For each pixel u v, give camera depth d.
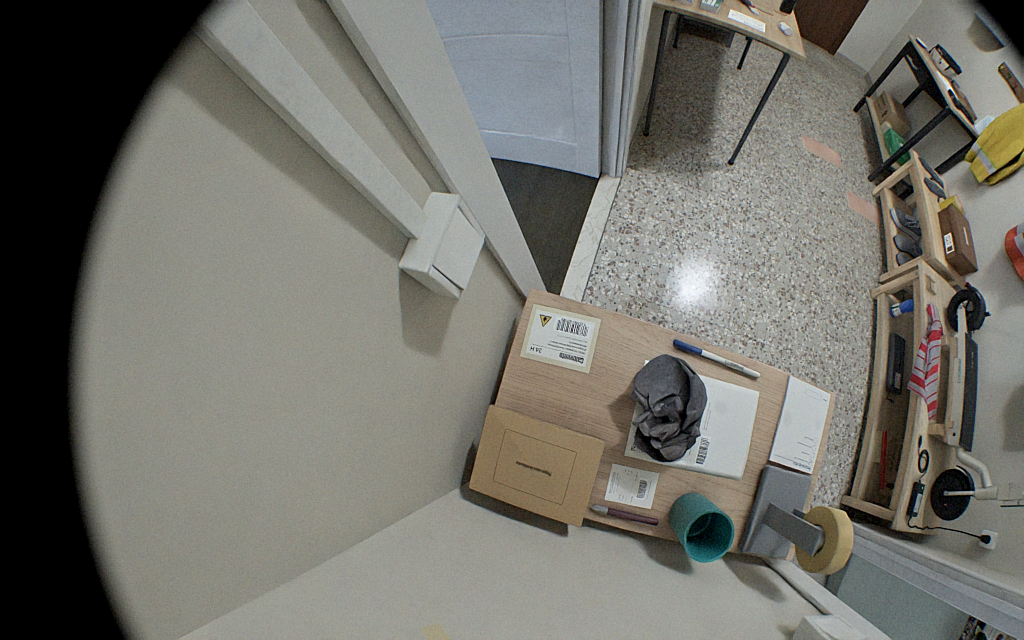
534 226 1.335
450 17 0.558
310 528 0.159
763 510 0.450
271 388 0.117
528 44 0.671
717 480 0.475
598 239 1.328
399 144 0.155
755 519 0.449
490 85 0.885
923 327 0.888
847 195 1.355
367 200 0.152
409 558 0.242
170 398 0.052
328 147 0.097
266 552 0.114
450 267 0.238
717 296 1.310
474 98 0.963
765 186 1.351
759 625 0.278
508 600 0.243
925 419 0.851
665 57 1.424
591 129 1.034
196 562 0.059
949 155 0.810
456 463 0.441
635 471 0.477
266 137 0.065
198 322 0.063
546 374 0.487
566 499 0.406
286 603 0.114
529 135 1.160
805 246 1.328
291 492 0.140
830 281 1.316
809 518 0.355
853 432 1.266
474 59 0.753
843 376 1.285
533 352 0.488
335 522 0.188
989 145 0.446
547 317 0.491
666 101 1.390
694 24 1.347
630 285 1.314
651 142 1.366
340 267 0.151
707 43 1.444
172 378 0.053
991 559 0.473
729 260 1.321
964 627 0.359
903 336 1.187
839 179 1.363
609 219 1.335
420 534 0.291
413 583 0.211
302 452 0.149
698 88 1.401
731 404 0.482
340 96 0.092
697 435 0.443
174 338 0.051
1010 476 0.497
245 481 0.101
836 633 0.208
